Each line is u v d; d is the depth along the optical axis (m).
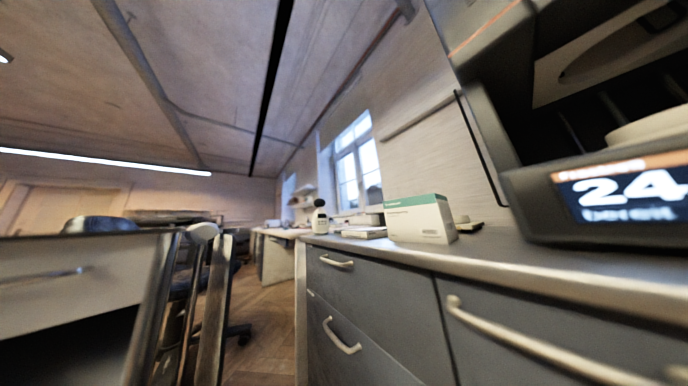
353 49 1.483
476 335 0.168
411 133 0.937
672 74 0.272
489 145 0.253
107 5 0.958
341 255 0.396
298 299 0.616
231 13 1.212
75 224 0.566
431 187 0.809
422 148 0.870
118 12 1.006
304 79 1.799
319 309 0.469
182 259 2.671
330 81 1.819
